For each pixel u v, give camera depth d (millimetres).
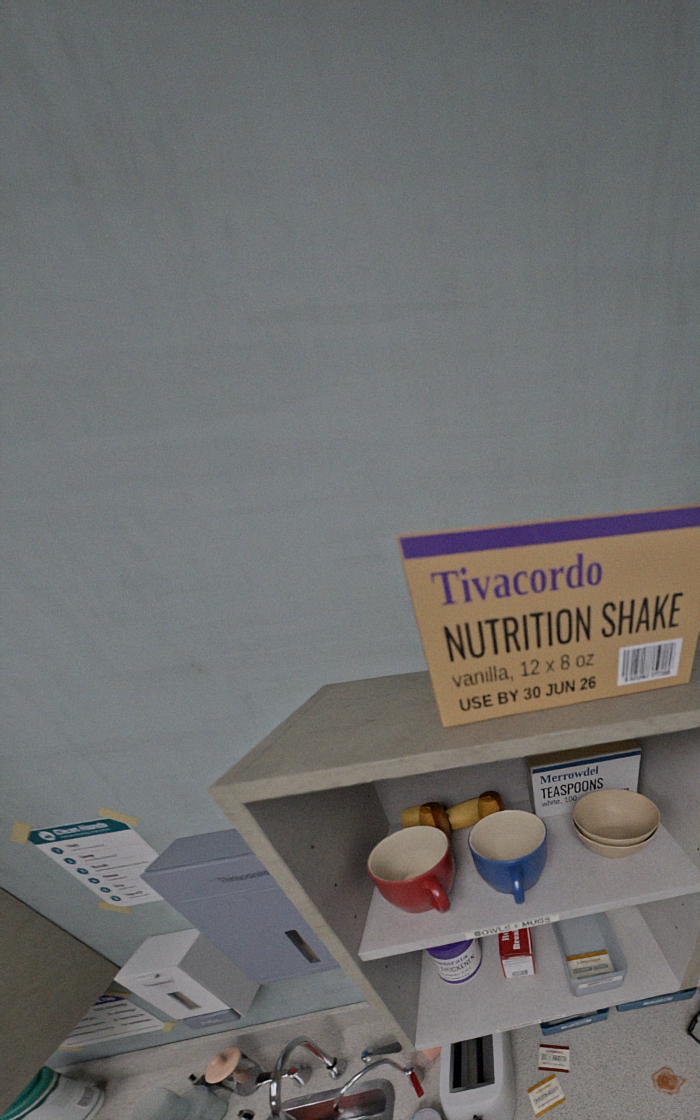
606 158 318
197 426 367
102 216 294
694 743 460
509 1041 936
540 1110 865
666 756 537
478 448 411
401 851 526
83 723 505
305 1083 959
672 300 372
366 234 319
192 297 323
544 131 305
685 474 458
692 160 326
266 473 394
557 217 331
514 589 281
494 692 323
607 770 603
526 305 358
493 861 440
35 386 336
